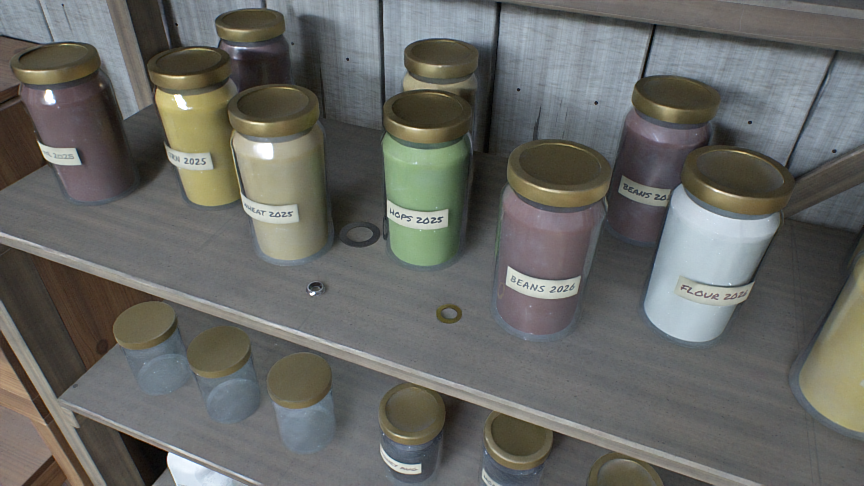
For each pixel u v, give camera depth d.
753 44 0.686
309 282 0.643
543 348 0.578
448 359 0.565
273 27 0.757
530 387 0.541
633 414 0.521
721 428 0.512
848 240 0.719
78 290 1.157
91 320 1.205
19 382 1.089
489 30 0.791
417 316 0.607
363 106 0.934
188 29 0.976
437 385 0.551
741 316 0.616
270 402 0.931
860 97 0.676
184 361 0.990
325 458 0.859
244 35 0.745
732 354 0.576
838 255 0.697
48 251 0.678
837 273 0.672
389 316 0.606
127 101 1.126
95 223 0.715
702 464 0.485
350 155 0.848
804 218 0.777
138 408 0.918
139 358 0.993
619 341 0.586
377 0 0.827
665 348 0.581
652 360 0.569
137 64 0.931
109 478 1.088
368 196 0.770
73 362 0.946
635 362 0.566
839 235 0.726
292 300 0.621
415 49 0.710
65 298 1.133
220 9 0.930
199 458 0.856
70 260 0.670
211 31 0.961
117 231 0.704
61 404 0.932
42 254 0.686
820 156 0.727
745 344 0.587
